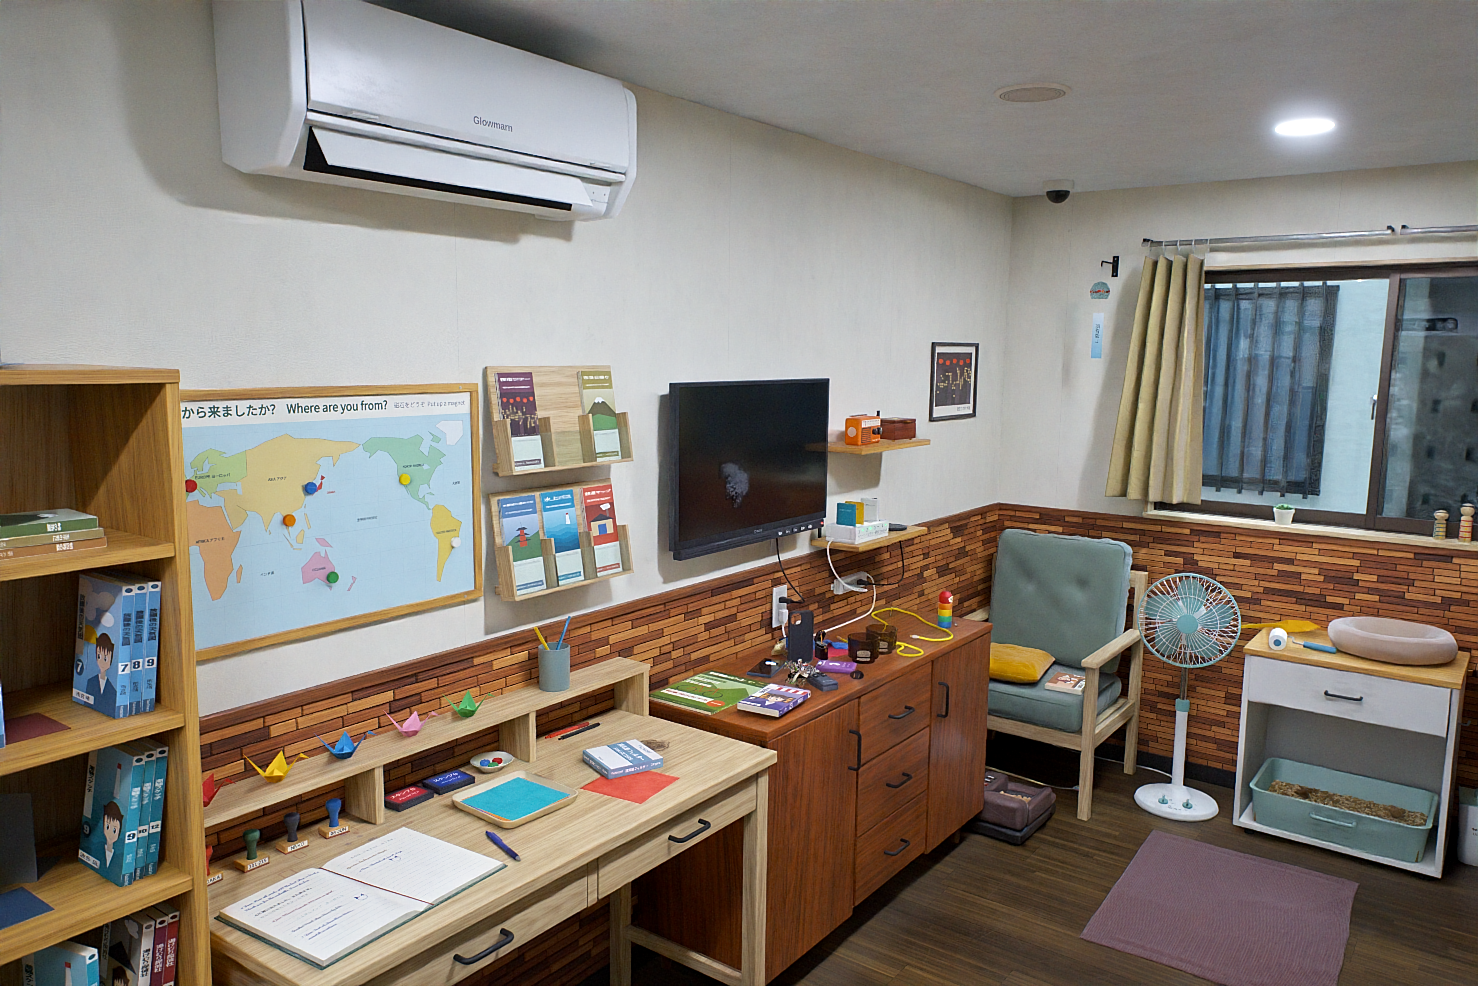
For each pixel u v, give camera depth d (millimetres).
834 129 3060
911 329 3796
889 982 2829
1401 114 2826
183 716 1510
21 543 1365
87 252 1650
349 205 1992
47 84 1590
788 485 3124
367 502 2071
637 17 2041
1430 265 3649
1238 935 3080
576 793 2137
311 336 1955
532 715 2333
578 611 2577
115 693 1480
